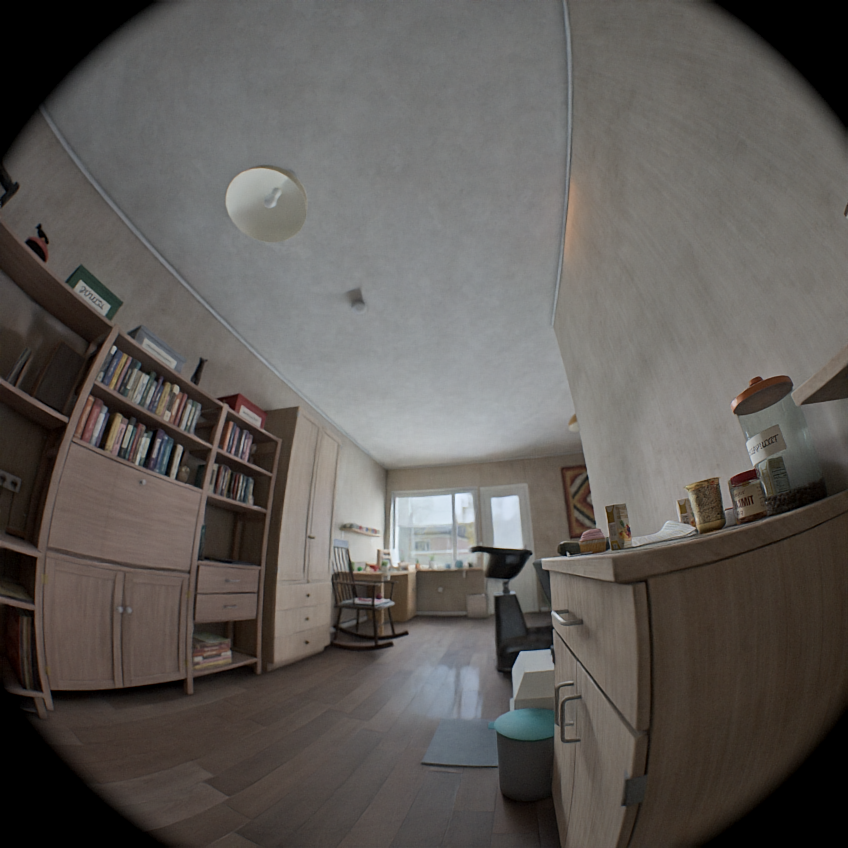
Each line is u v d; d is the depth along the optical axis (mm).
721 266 488
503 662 1875
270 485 2125
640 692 212
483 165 1242
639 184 704
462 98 942
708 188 437
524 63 773
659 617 241
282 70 739
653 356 893
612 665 293
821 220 196
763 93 159
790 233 273
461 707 1323
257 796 464
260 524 2110
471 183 1334
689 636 222
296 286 1905
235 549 1970
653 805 132
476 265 1825
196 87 680
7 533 484
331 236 1589
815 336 282
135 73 457
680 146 460
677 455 802
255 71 710
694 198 497
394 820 471
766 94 154
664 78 370
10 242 401
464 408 3581
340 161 1193
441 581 4613
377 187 1341
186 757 525
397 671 1924
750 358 461
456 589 4516
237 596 1592
